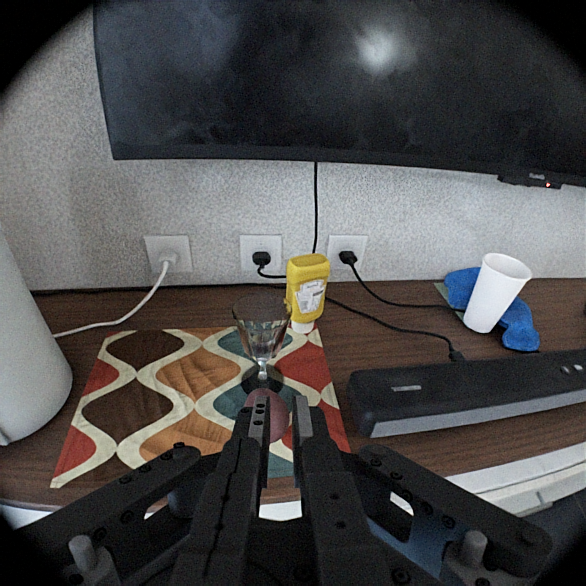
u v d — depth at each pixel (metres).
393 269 0.733
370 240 0.675
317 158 0.482
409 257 0.719
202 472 0.096
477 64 0.420
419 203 0.637
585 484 0.759
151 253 0.609
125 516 0.073
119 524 0.072
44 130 0.449
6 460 0.348
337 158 0.486
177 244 0.606
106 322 0.557
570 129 0.495
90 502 0.073
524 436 0.442
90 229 0.567
